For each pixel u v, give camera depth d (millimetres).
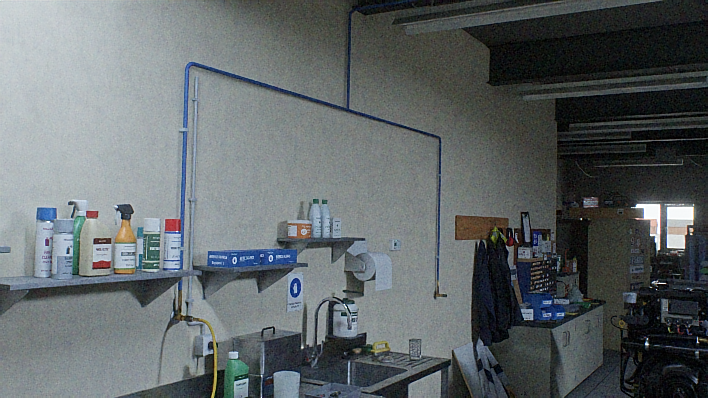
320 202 3964
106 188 2656
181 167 3002
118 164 2705
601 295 9747
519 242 7295
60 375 2483
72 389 2527
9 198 2312
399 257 4849
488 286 6016
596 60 5980
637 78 5776
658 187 13119
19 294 2156
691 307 4249
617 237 9626
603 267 9744
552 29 5836
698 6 5158
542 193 8115
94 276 2382
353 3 4285
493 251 6191
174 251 2709
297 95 3709
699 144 12247
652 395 4419
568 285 9275
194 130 3052
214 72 3184
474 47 6136
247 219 3393
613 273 9644
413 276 5049
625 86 5762
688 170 12867
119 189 2710
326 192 4019
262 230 3497
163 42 2910
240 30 3344
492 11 3828
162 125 2905
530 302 6480
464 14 3843
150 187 2848
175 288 2973
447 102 5600
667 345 4312
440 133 5477
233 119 3301
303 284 3816
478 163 6233
